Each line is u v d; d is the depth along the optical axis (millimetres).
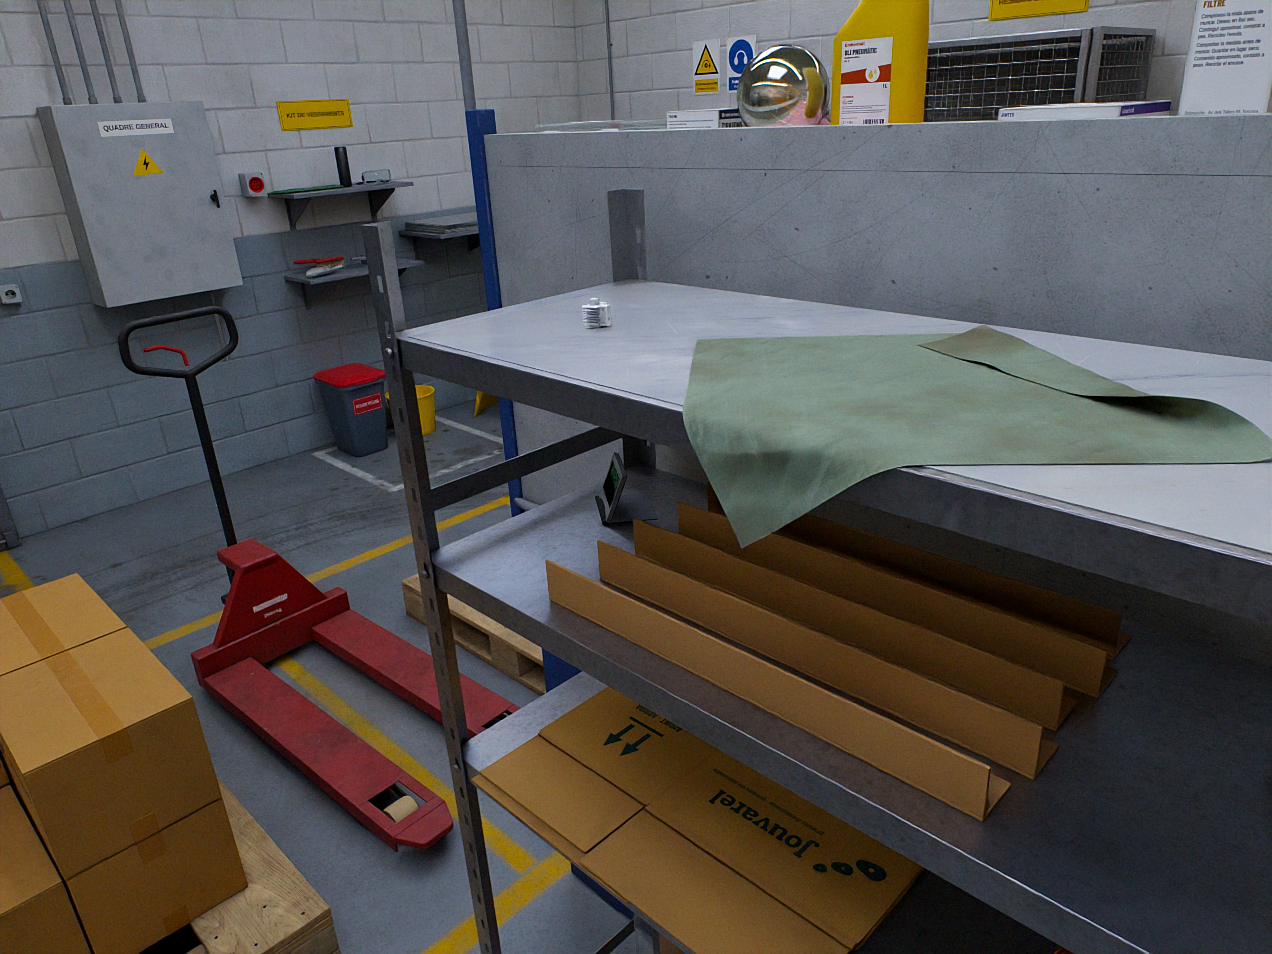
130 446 4374
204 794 1863
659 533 1031
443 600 1148
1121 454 569
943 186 971
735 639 892
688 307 1045
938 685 732
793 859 999
